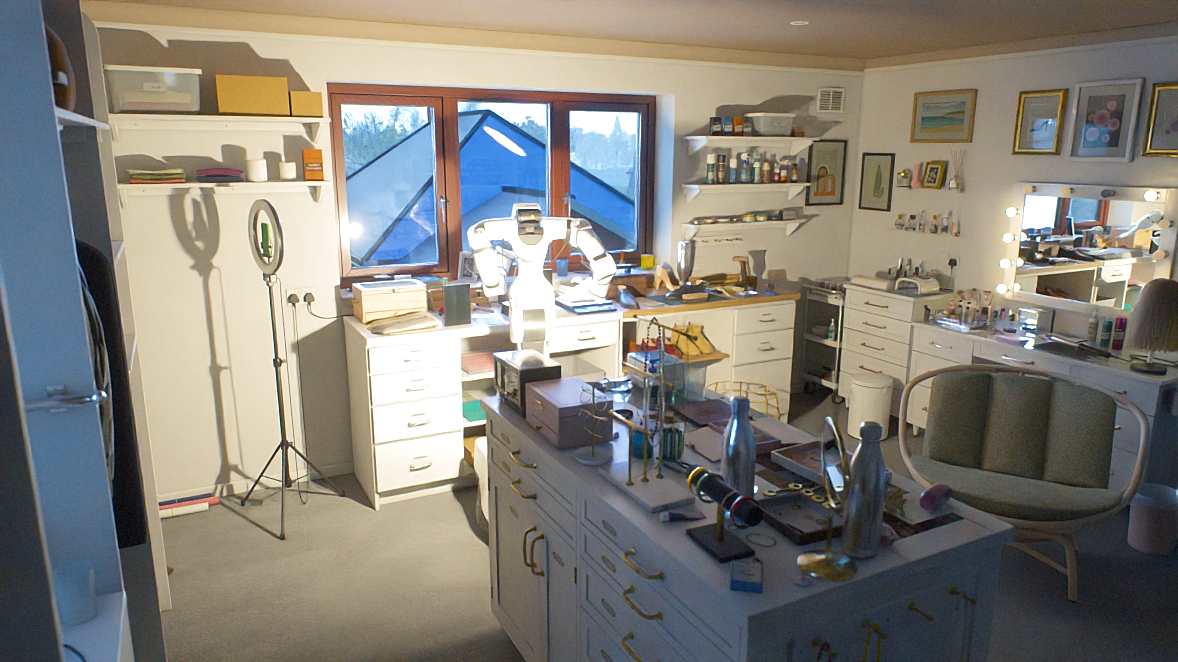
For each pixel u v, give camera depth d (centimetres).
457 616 308.1
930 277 502.2
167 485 400.4
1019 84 460.3
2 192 136.5
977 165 489.4
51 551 151.1
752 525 164.0
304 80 392.4
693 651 173.4
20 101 135.2
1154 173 401.9
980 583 187.8
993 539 184.0
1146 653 287.7
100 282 211.5
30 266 140.5
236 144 384.0
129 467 224.1
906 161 536.3
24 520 86.9
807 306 573.1
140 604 247.4
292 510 396.6
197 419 400.8
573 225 361.6
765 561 170.7
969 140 489.9
